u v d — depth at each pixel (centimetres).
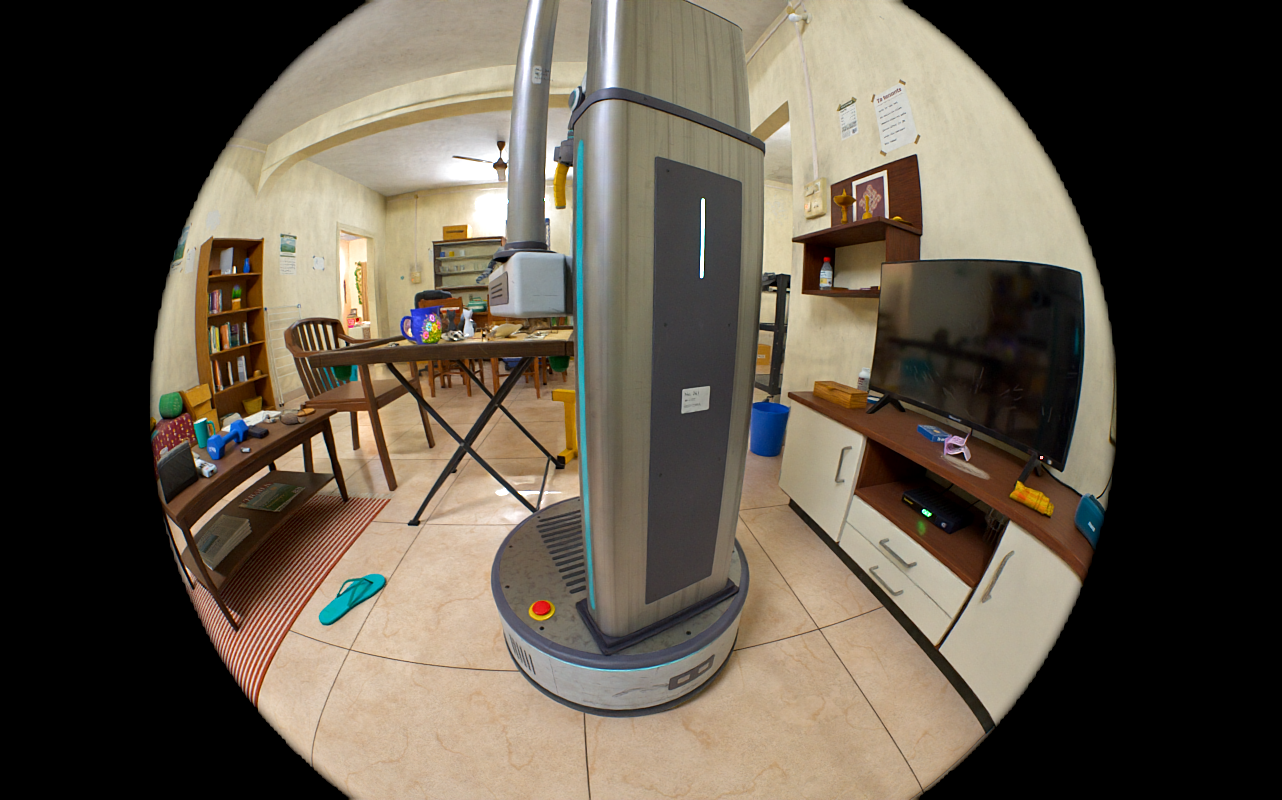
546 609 56.5
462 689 58.7
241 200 156.6
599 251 35.2
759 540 114.8
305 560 85.1
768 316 514.7
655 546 48.1
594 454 42.3
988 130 48.0
